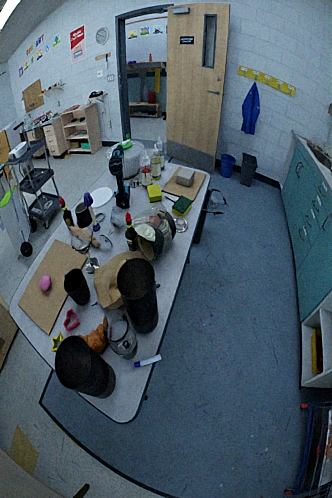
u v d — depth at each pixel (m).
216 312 1.339
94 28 1.608
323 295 0.902
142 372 0.477
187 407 0.958
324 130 1.536
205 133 2.194
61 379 0.284
